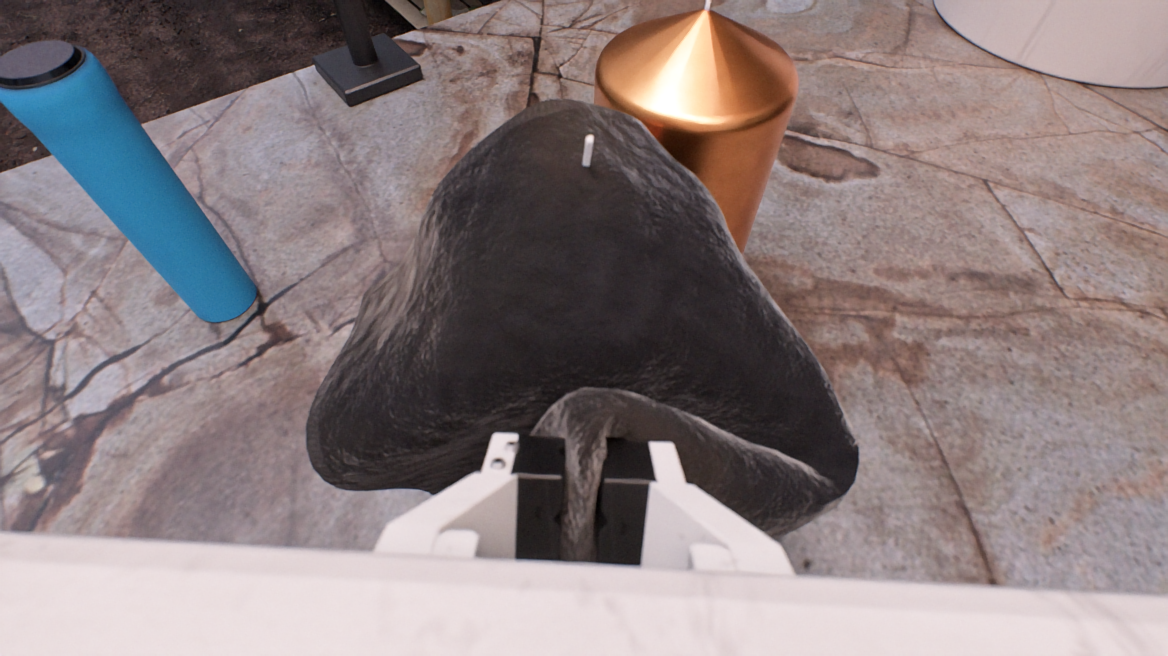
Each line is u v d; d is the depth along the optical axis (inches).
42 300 11.96
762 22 18.72
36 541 2.61
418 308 5.67
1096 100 16.10
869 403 10.50
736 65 7.05
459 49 17.78
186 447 10.02
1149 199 13.70
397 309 6.17
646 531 4.04
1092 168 14.38
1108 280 12.22
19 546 2.56
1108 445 10.01
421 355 5.41
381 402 5.56
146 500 9.47
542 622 2.30
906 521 9.24
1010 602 2.57
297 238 13.00
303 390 10.69
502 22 18.76
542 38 18.16
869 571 8.80
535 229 5.11
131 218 9.27
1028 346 11.23
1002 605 2.54
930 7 19.29
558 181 5.13
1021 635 2.37
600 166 5.13
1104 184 14.02
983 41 17.51
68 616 2.20
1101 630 2.42
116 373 10.91
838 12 19.10
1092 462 9.82
